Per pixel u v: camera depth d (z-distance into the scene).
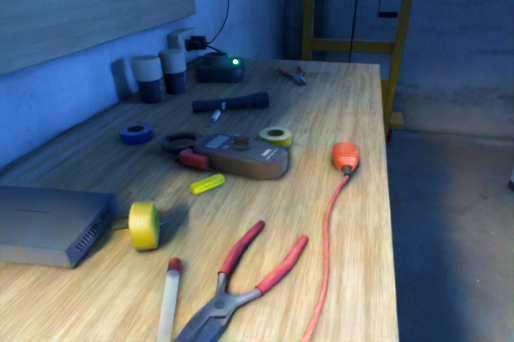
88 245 0.391
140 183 0.512
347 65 1.055
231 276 0.360
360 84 0.896
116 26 0.751
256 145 0.542
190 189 0.497
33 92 0.596
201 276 0.360
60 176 0.532
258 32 1.844
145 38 0.887
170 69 0.809
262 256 0.384
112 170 0.545
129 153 0.592
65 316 0.322
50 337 0.304
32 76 0.591
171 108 0.768
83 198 0.430
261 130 0.618
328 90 0.858
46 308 0.330
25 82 0.580
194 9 1.084
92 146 0.616
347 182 0.507
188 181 0.515
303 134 0.646
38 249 0.359
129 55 0.833
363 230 0.418
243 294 0.328
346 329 0.307
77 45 0.654
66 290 0.347
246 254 0.386
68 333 0.307
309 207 0.457
